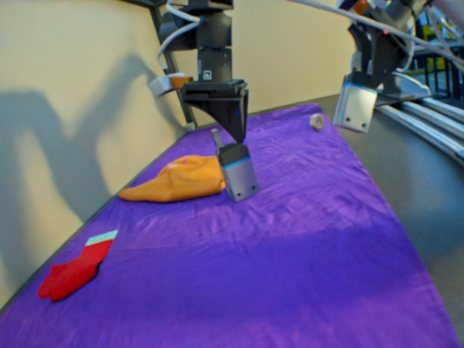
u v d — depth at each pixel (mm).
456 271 179
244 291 257
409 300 178
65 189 528
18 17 410
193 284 288
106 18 739
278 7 981
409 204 292
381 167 400
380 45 332
